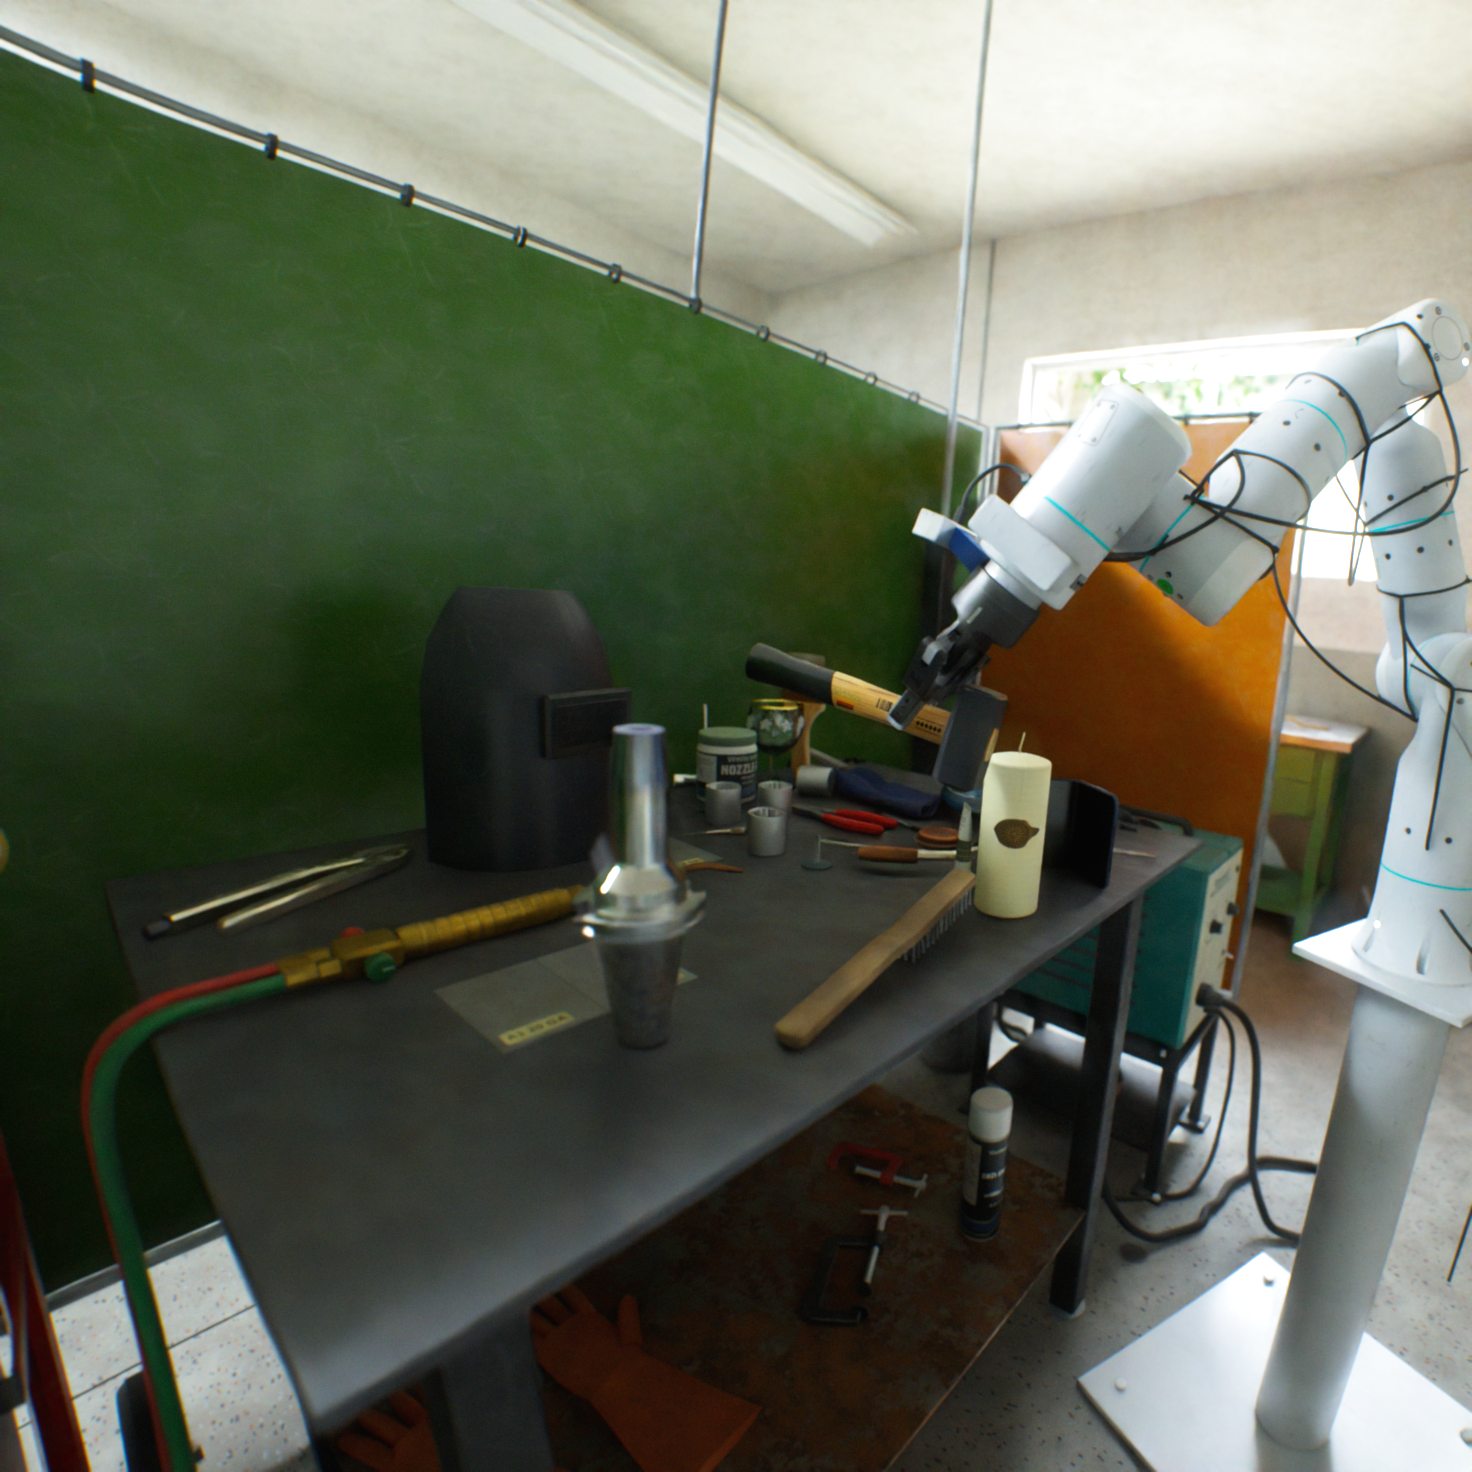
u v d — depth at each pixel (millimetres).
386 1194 347
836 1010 561
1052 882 918
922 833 1007
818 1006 553
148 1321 429
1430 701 855
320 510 889
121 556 724
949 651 686
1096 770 2031
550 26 2272
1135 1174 1622
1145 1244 1422
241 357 785
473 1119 413
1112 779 2008
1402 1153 914
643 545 1299
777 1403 828
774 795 1050
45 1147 715
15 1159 695
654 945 487
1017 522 631
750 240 4123
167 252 704
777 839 925
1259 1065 1499
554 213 3653
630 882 477
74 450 674
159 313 711
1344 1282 950
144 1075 792
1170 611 1882
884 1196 1195
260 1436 850
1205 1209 1501
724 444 1403
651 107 2751
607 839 881
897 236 3994
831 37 2448
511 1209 353
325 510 893
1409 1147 915
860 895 825
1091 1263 1367
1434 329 758
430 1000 527
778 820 921
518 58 2538
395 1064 449
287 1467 822
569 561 1191
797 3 2281
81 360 665
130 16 2199
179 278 718
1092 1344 1191
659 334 1249
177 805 802
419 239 918
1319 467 731
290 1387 921
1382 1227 933
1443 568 868
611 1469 722
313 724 921
